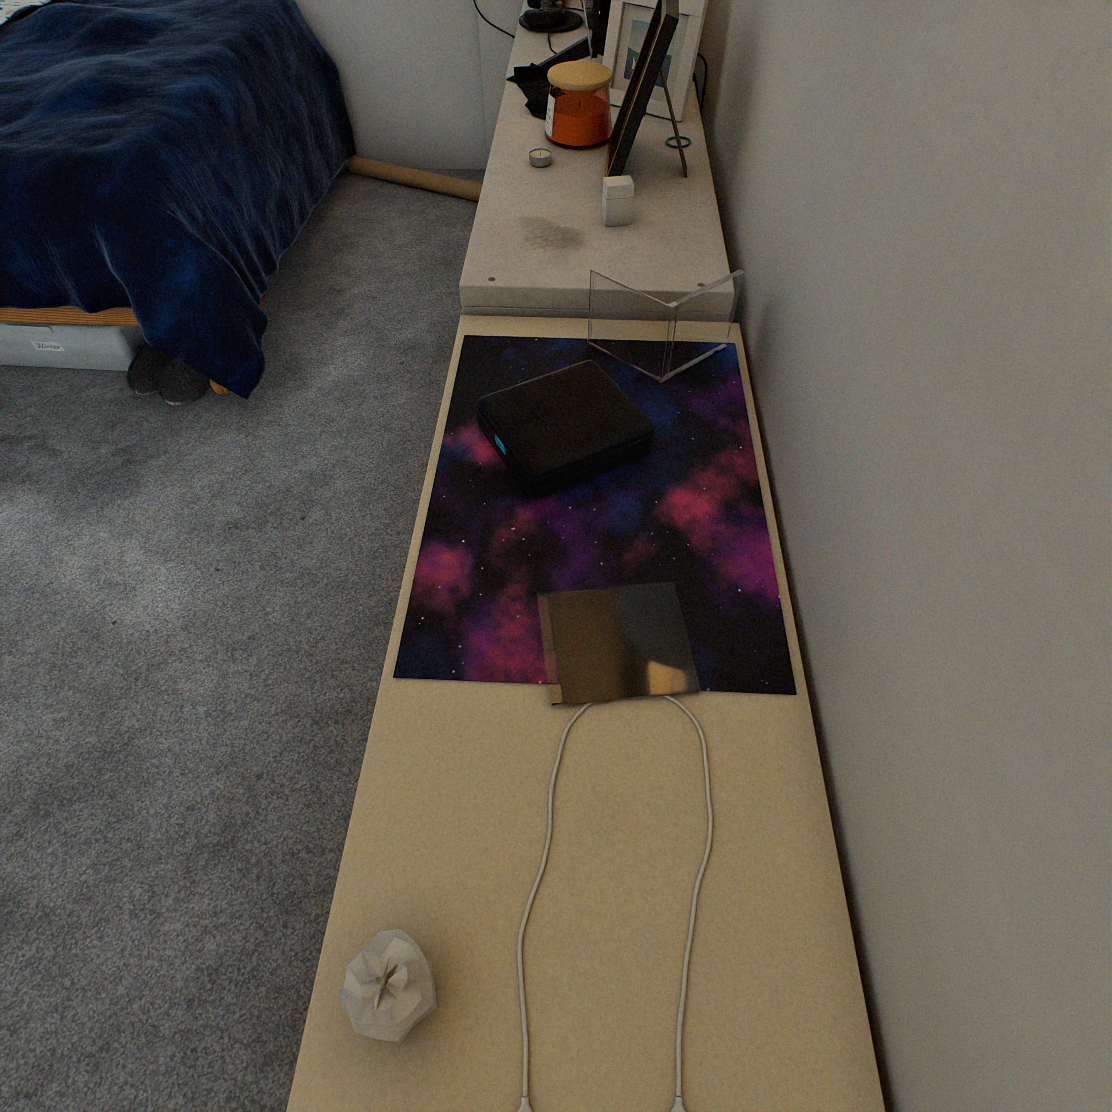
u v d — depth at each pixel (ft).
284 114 7.335
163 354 6.699
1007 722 1.236
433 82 8.723
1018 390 1.241
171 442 6.306
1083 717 1.054
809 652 2.280
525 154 4.120
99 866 4.142
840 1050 1.628
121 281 5.491
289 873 4.120
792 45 2.743
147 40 6.724
